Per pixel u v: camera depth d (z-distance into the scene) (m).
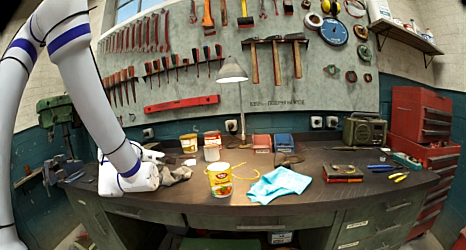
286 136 1.037
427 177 0.409
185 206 0.519
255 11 0.816
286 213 0.485
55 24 0.082
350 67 0.862
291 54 0.896
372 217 0.521
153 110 1.075
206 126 1.149
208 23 0.828
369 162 0.663
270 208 0.484
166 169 0.653
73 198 0.748
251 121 1.103
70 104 1.030
